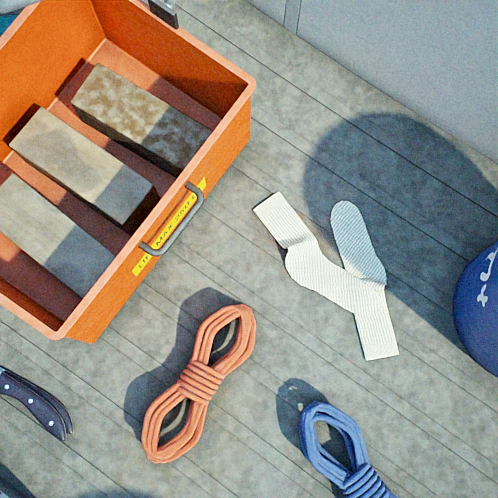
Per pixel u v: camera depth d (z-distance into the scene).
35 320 0.984
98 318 1.121
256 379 1.212
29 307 1.065
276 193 1.273
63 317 1.211
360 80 1.323
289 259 1.243
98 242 1.147
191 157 1.175
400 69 1.215
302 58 1.332
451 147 1.297
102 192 1.163
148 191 1.164
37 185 1.257
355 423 1.136
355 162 1.292
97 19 1.248
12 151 1.269
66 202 1.251
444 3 1.002
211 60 1.072
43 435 1.194
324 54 1.334
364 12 1.139
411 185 1.283
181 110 1.286
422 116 1.307
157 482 1.181
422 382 1.214
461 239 1.263
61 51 1.211
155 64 1.259
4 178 1.260
